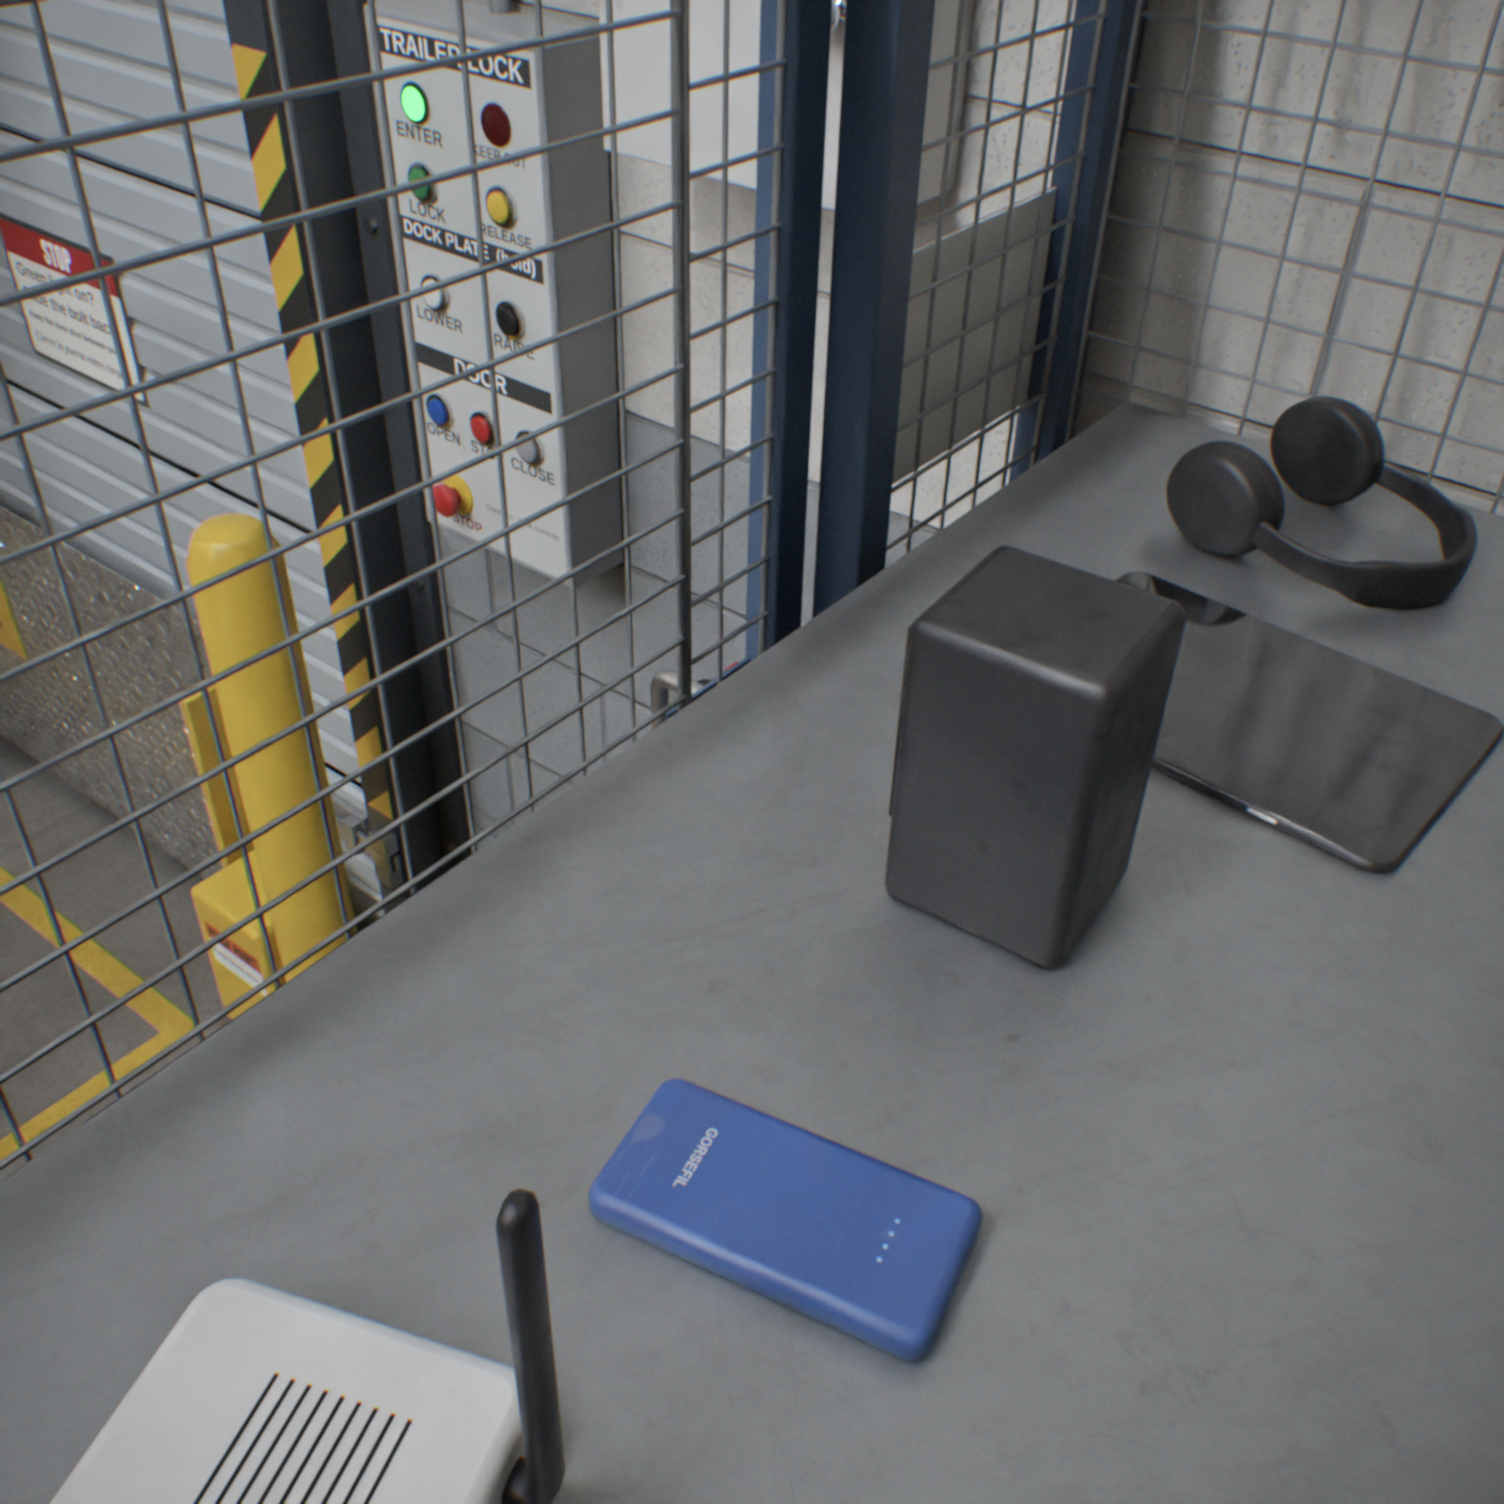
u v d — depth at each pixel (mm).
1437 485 1132
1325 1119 606
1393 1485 484
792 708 828
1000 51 1187
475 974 655
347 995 643
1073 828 614
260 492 677
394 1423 454
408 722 2191
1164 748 796
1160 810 765
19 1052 2431
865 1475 481
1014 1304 533
